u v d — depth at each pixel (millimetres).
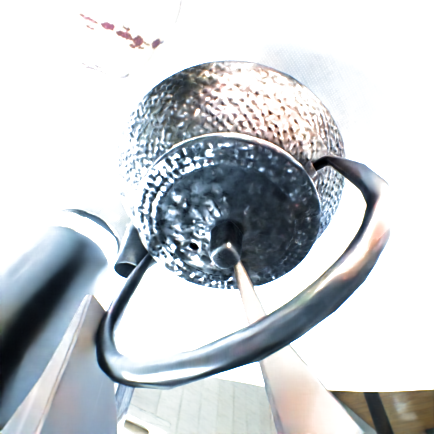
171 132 104
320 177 113
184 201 106
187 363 63
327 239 197
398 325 250
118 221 193
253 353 57
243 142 93
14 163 170
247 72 105
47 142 162
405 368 290
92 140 161
